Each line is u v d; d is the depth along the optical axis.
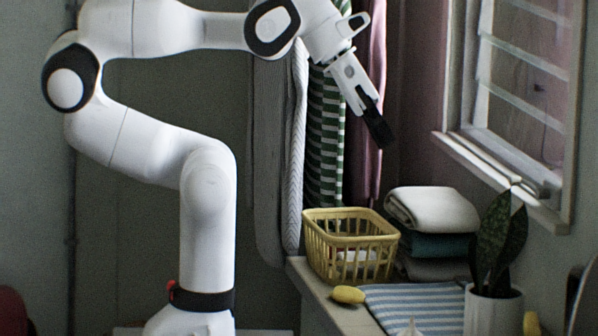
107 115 3.168
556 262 3.398
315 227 3.671
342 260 3.651
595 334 3.041
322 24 3.094
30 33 4.244
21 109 4.275
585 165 3.242
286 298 4.542
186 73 4.358
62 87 3.069
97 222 4.378
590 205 3.220
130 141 3.165
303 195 4.259
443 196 3.762
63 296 4.395
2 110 4.264
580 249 3.271
